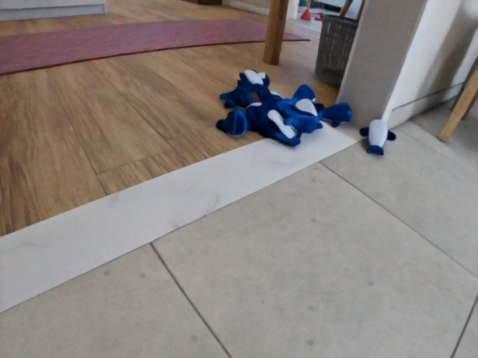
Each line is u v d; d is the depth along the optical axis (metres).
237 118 0.700
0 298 0.332
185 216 0.501
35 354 0.290
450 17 0.766
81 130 0.679
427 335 0.370
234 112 0.701
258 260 0.449
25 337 0.302
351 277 0.442
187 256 0.437
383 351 0.349
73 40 1.353
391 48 0.696
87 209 0.481
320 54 1.146
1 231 0.414
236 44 1.556
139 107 0.807
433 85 1.049
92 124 0.707
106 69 1.040
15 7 1.666
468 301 0.421
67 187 0.516
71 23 1.730
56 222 0.447
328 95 1.077
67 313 0.336
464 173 0.761
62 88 0.869
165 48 1.318
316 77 1.231
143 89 0.913
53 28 1.583
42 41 1.308
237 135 0.727
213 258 0.441
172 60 1.193
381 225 0.544
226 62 1.246
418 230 0.545
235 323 0.363
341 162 0.705
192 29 1.770
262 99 0.861
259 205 0.547
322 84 1.174
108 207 0.492
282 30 1.216
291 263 0.451
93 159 0.594
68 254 0.405
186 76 1.047
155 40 1.447
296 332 0.362
